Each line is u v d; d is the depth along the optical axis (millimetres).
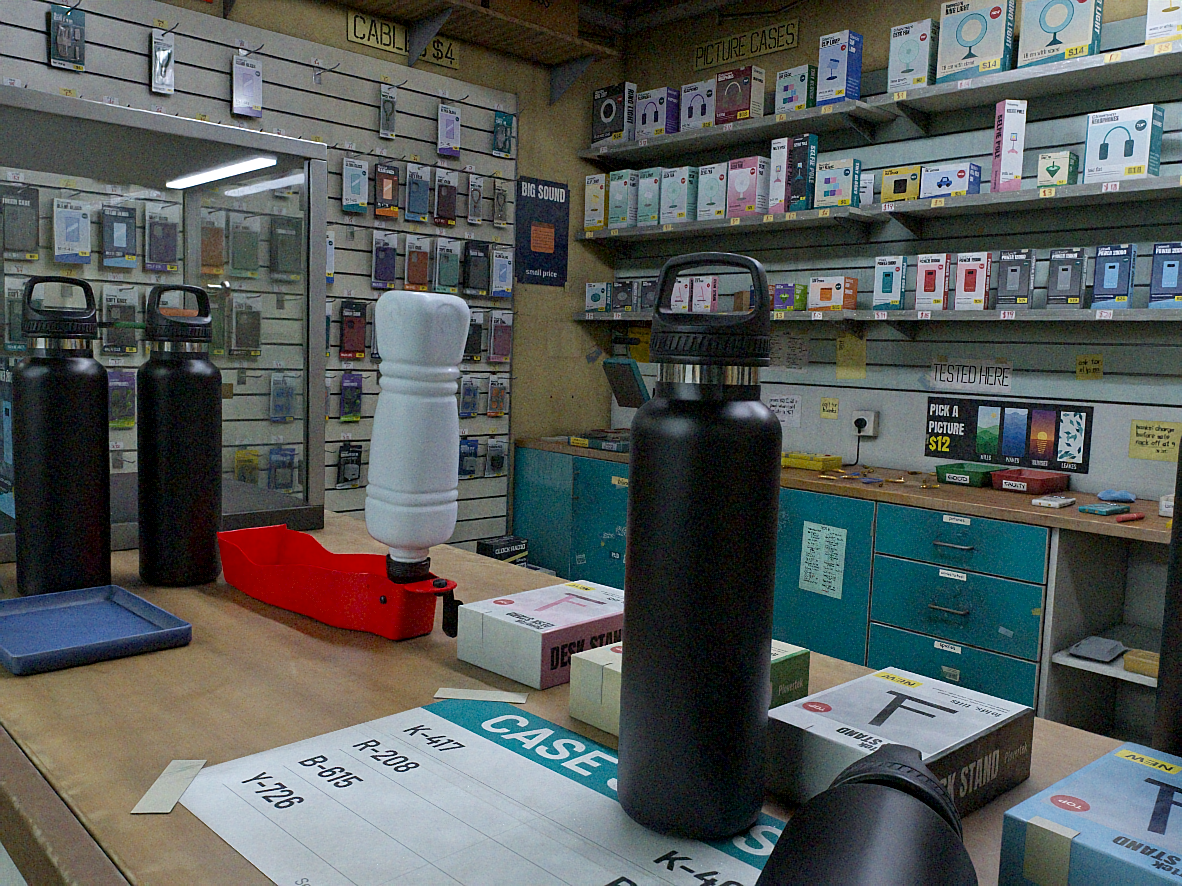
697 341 439
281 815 470
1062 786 440
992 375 3068
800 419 3606
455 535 3797
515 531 3997
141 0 2843
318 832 455
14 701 603
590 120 4098
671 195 3715
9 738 549
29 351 813
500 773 524
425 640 757
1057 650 2502
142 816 465
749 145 3717
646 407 459
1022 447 3012
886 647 2779
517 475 3972
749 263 447
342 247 3354
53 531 814
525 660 662
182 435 877
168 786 495
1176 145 2669
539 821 472
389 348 718
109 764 520
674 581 443
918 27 2969
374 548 1089
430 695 638
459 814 477
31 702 603
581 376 4201
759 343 447
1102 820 408
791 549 3003
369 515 741
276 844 442
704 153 3879
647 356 4152
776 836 466
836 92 3166
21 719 576
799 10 3552
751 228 3618
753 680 454
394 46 3431
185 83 2949
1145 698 2788
